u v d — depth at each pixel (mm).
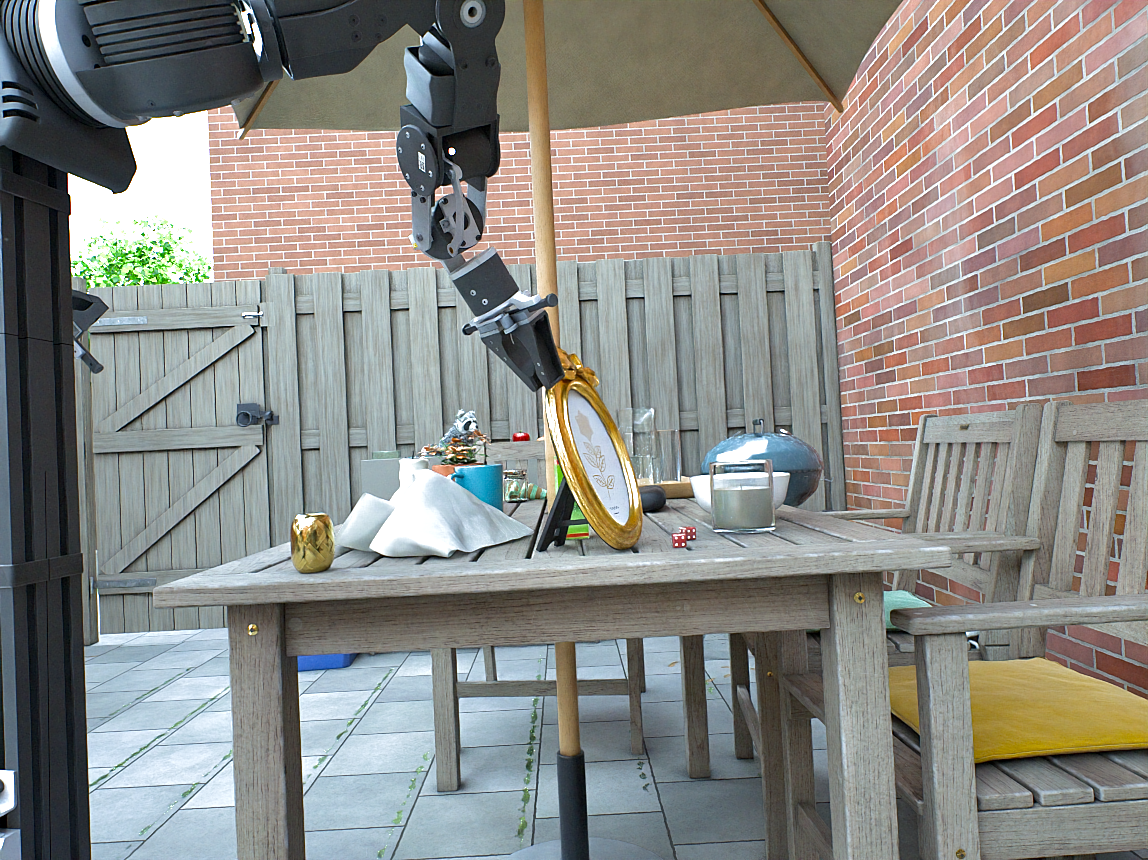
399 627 819
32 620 563
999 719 1019
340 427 3782
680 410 3834
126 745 2369
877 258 3299
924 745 866
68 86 536
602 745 2180
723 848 1598
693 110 2275
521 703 2577
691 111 2275
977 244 2516
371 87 2151
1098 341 1976
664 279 3818
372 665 3141
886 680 808
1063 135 2070
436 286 3818
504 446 2710
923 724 865
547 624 821
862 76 3360
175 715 2632
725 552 798
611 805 1814
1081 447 1339
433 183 698
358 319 3828
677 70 2165
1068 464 1365
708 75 2205
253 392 3799
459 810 1827
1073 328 2069
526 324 776
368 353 3792
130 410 3772
